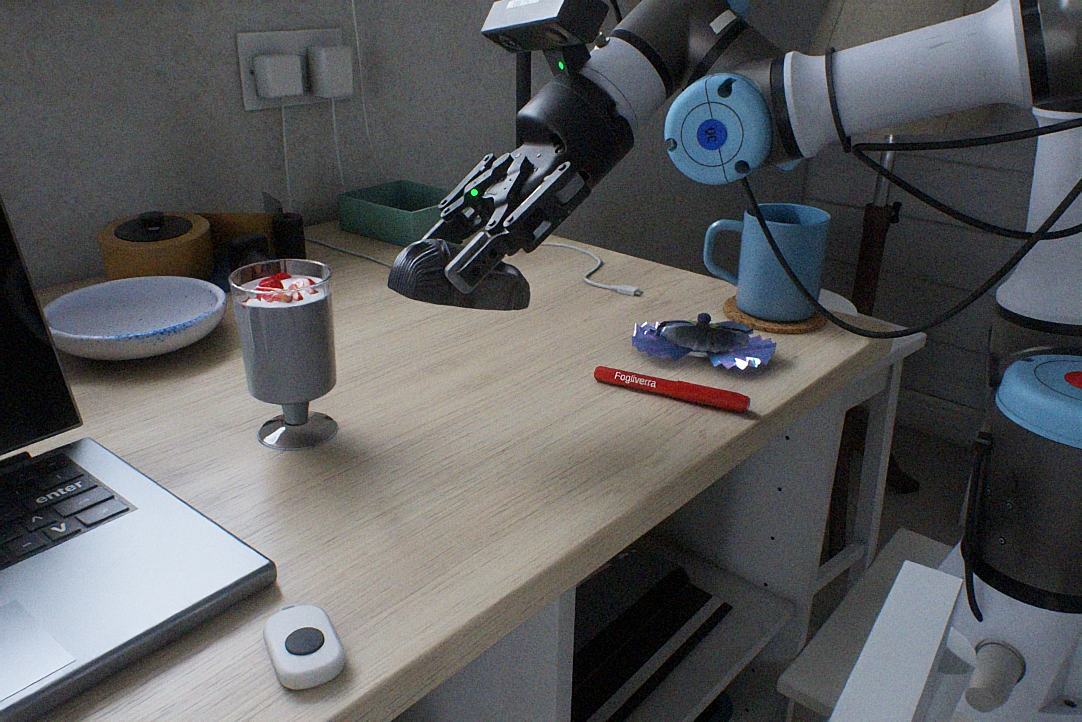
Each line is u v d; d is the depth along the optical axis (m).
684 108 0.524
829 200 2.199
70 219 0.934
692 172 0.537
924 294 2.112
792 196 2.192
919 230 2.075
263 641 0.454
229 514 0.555
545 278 0.967
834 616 0.627
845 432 1.778
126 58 0.930
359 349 0.788
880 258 1.658
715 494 1.034
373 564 0.512
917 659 0.255
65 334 0.719
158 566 0.483
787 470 0.957
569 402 0.701
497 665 0.661
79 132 0.916
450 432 0.654
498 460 0.619
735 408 0.683
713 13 0.623
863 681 0.247
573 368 0.758
